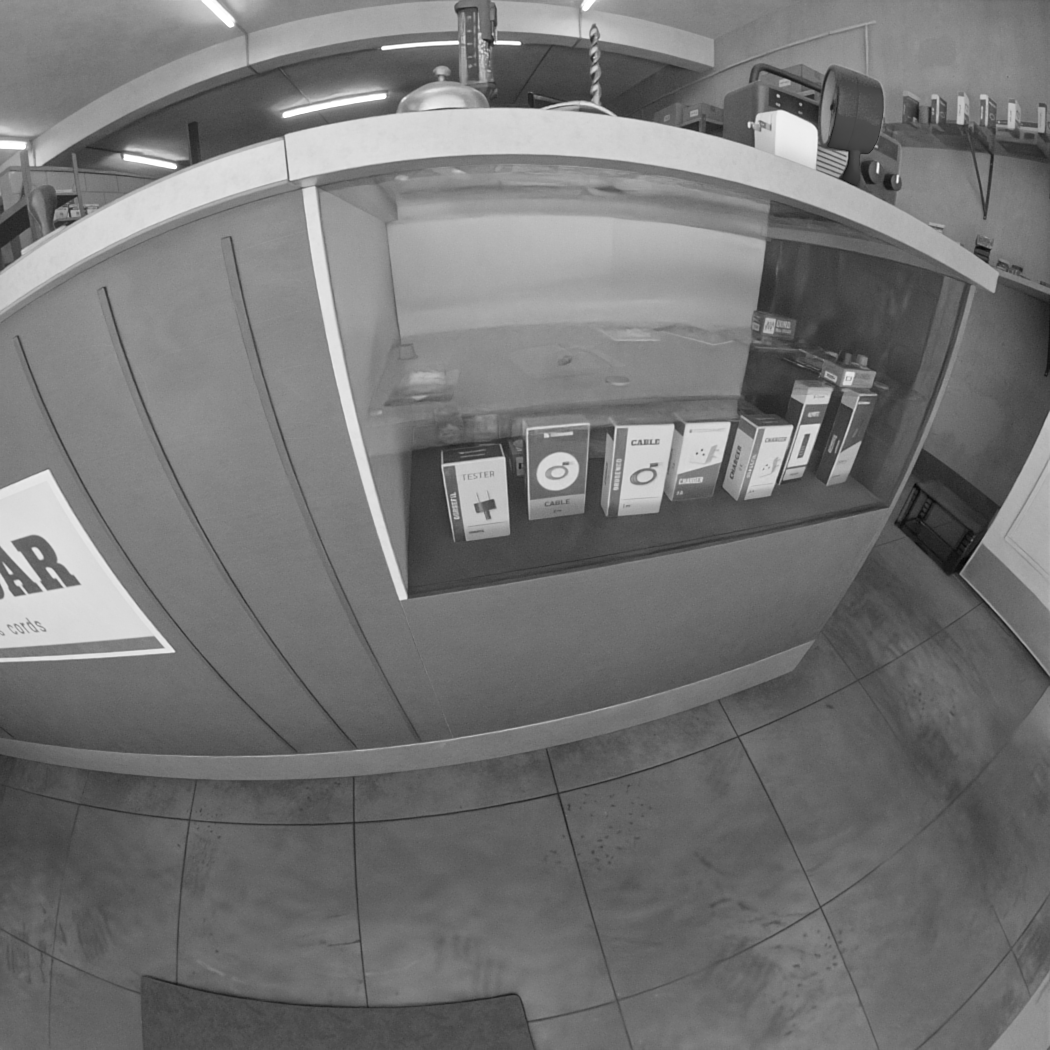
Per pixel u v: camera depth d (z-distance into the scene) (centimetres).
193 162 237.8
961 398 127.4
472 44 35.0
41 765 55.1
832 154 28.4
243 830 59.1
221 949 39.3
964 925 30.6
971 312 108.6
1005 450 109.3
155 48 84.8
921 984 25.8
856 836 53.9
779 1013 31.9
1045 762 47.7
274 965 39.8
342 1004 36.8
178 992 29.2
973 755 58.1
